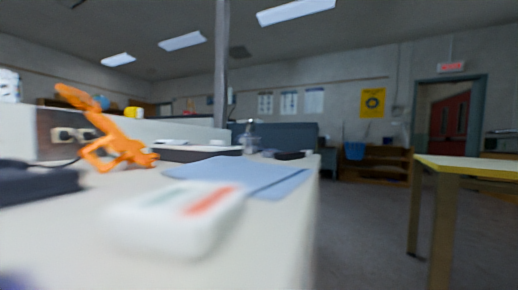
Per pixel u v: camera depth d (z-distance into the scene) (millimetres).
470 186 560
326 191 2640
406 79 3274
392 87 3368
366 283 933
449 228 569
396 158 3099
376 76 3469
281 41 3414
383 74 3420
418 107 5169
